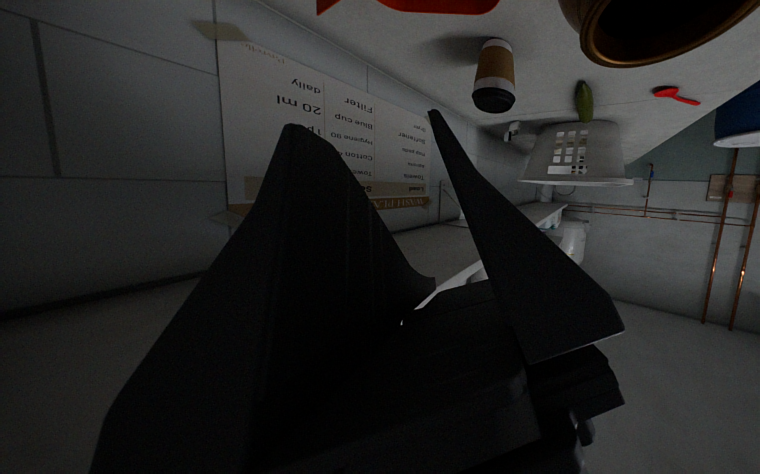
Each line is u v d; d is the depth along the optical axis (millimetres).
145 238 180
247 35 219
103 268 166
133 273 177
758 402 1067
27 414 87
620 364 1263
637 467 794
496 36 259
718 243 1621
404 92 402
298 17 243
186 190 196
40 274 147
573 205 2073
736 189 1589
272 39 236
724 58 281
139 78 170
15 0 132
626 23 194
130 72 167
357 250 56
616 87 373
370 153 351
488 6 180
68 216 152
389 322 65
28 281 144
